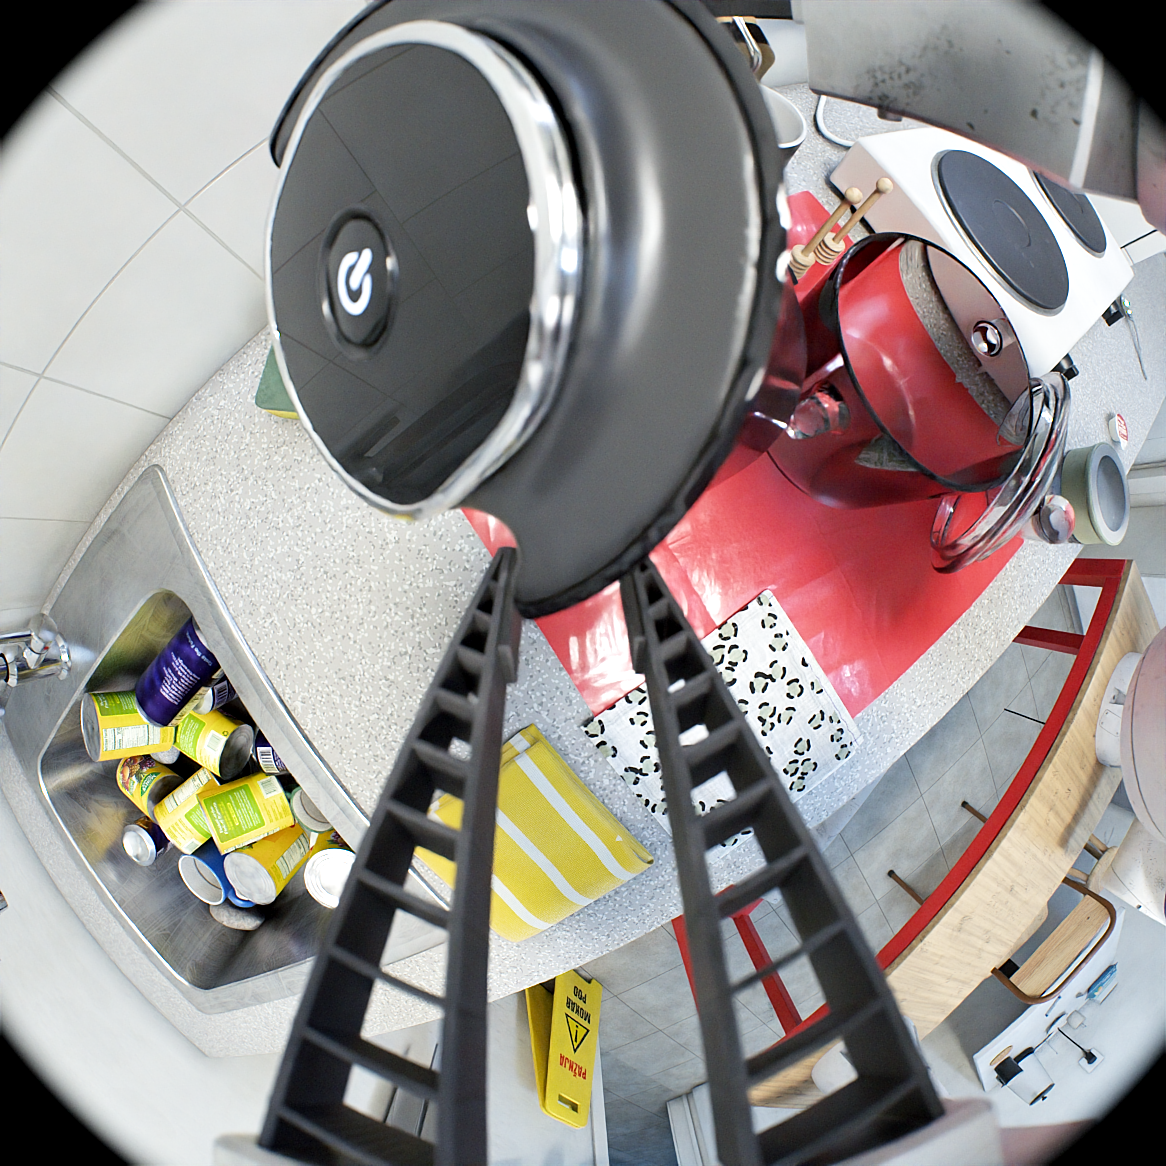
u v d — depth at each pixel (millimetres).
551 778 328
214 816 375
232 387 306
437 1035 810
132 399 247
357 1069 565
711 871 347
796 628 336
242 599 317
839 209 231
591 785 337
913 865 1356
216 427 307
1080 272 256
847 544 334
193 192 151
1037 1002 547
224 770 432
